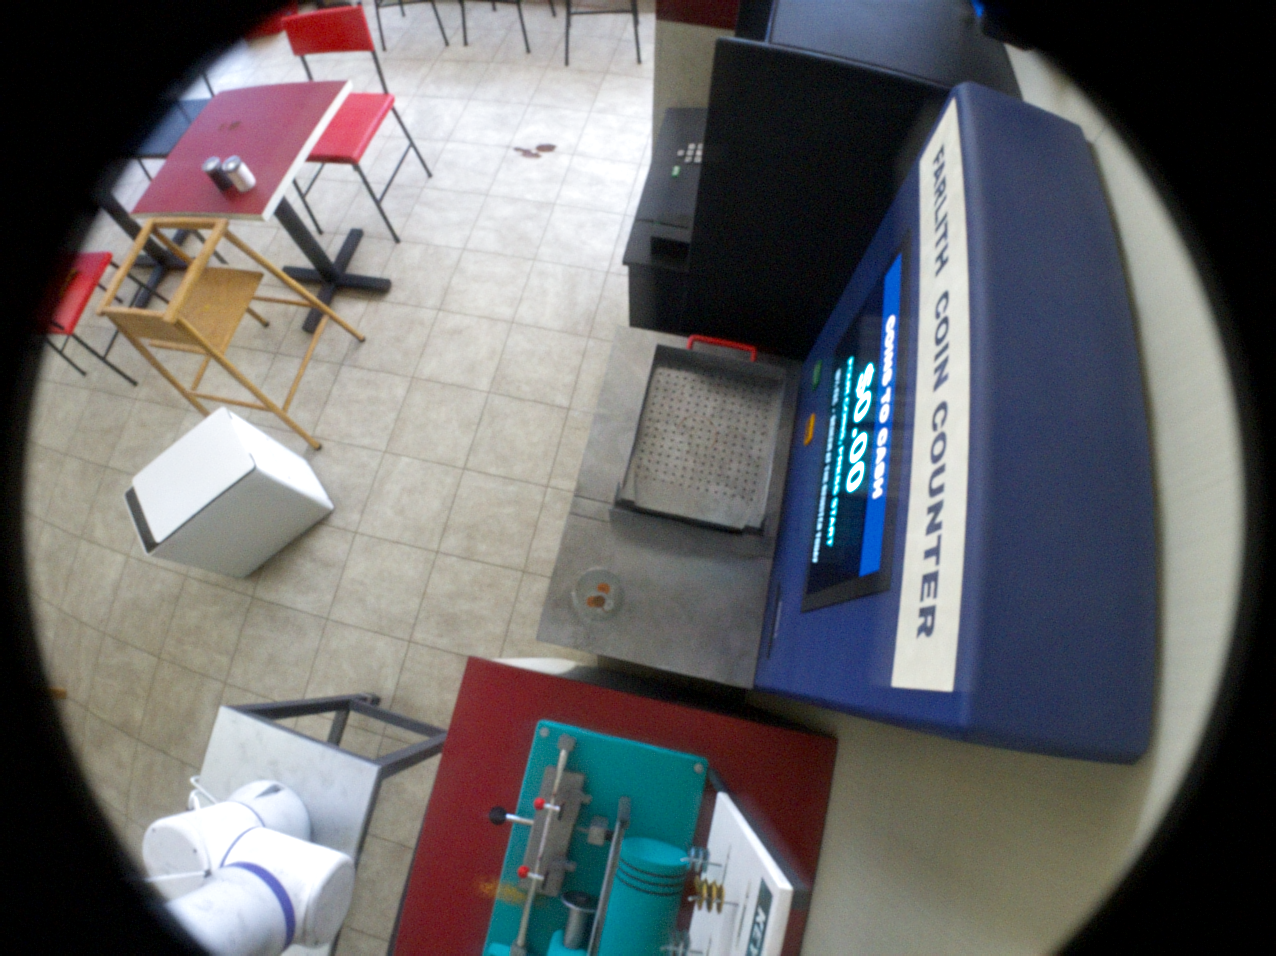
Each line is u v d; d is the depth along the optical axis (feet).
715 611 2.922
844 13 2.064
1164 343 1.159
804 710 3.482
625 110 7.977
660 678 5.706
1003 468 1.127
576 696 2.866
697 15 3.540
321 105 4.839
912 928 1.682
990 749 1.580
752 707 4.520
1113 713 0.982
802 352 3.953
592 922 2.475
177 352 6.848
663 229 3.317
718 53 2.037
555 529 6.149
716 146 2.487
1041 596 1.051
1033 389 1.181
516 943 2.388
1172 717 0.949
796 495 2.777
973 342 1.250
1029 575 1.063
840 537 1.921
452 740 2.803
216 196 4.531
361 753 5.486
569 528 3.049
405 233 7.319
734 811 1.861
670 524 3.460
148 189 4.636
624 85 8.151
